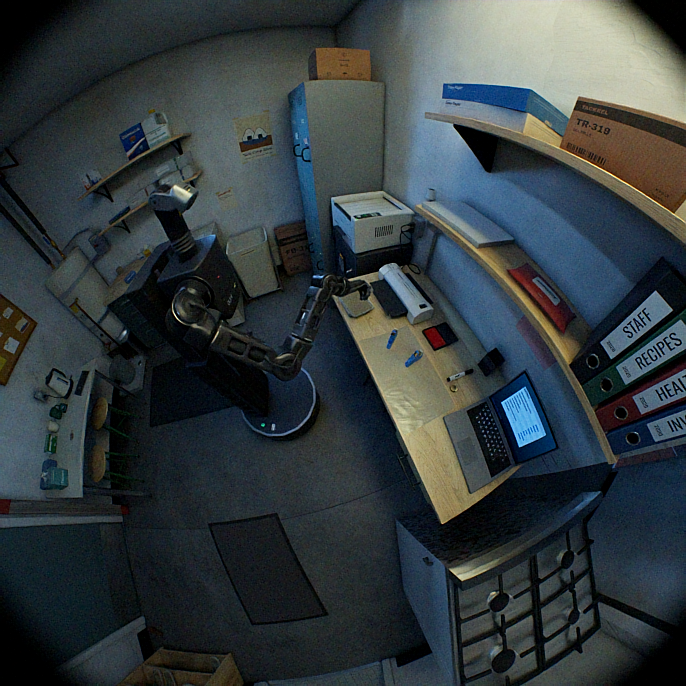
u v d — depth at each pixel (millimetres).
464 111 298
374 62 561
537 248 495
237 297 665
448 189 761
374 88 653
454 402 802
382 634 555
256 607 668
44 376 642
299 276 2329
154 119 577
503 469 611
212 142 1035
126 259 1359
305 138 906
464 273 909
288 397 1353
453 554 419
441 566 383
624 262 221
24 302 499
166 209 332
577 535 274
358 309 1028
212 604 620
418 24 246
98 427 946
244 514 1113
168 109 639
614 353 202
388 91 658
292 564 916
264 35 460
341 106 724
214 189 1375
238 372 997
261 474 1291
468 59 256
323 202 1219
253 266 1832
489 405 763
